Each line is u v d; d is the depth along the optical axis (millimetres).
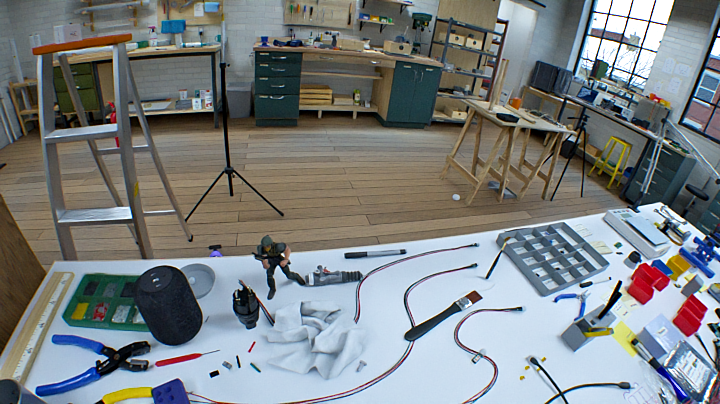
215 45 2743
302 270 559
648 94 2916
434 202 2287
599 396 356
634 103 3283
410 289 552
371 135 3356
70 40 632
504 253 674
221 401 323
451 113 4073
